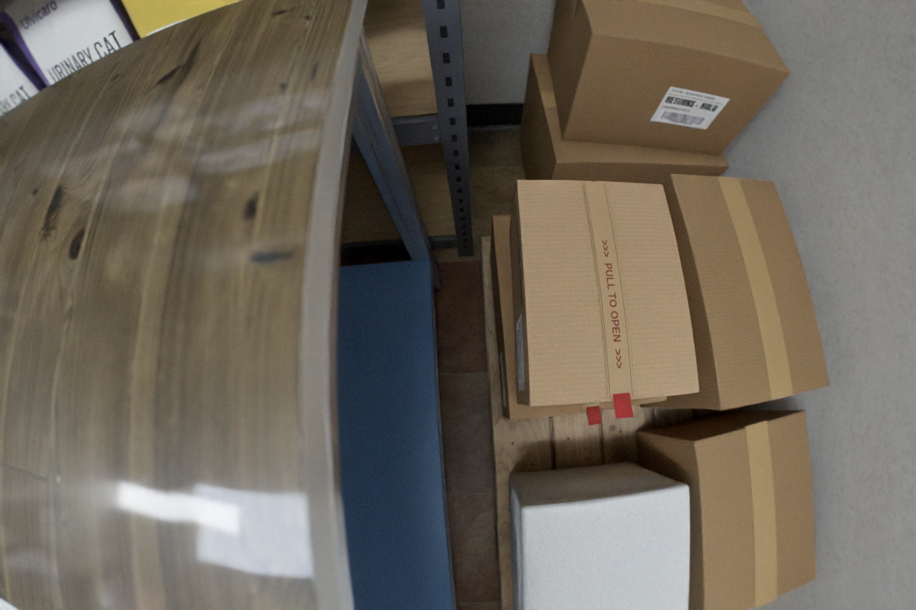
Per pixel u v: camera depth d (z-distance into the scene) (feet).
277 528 0.389
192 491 0.399
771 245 1.688
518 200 1.543
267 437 0.425
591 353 1.348
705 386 1.601
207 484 0.403
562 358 1.346
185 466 0.409
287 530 0.389
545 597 1.378
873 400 1.248
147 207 0.537
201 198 0.535
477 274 3.170
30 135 0.656
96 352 0.457
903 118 0.965
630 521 1.474
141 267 0.501
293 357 0.456
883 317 1.212
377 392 2.160
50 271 0.507
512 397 1.816
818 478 1.552
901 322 1.108
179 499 0.394
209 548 0.376
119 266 0.503
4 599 0.296
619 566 1.409
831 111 1.370
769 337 1.541
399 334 2.261
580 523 1.482
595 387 1.311
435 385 2.172
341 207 0.742
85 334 0.466
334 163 0.618
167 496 0.394
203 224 0.520
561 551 1.445
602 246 1.467
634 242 1.476
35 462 0.393
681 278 1.428
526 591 1.393
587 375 1.325
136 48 0.719
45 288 0.496
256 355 0.456
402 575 1.830
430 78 1.670
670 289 1.415
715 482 1.529
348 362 2.214
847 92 1.235
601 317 1.384
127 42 0.953
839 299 1.497
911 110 0.915
